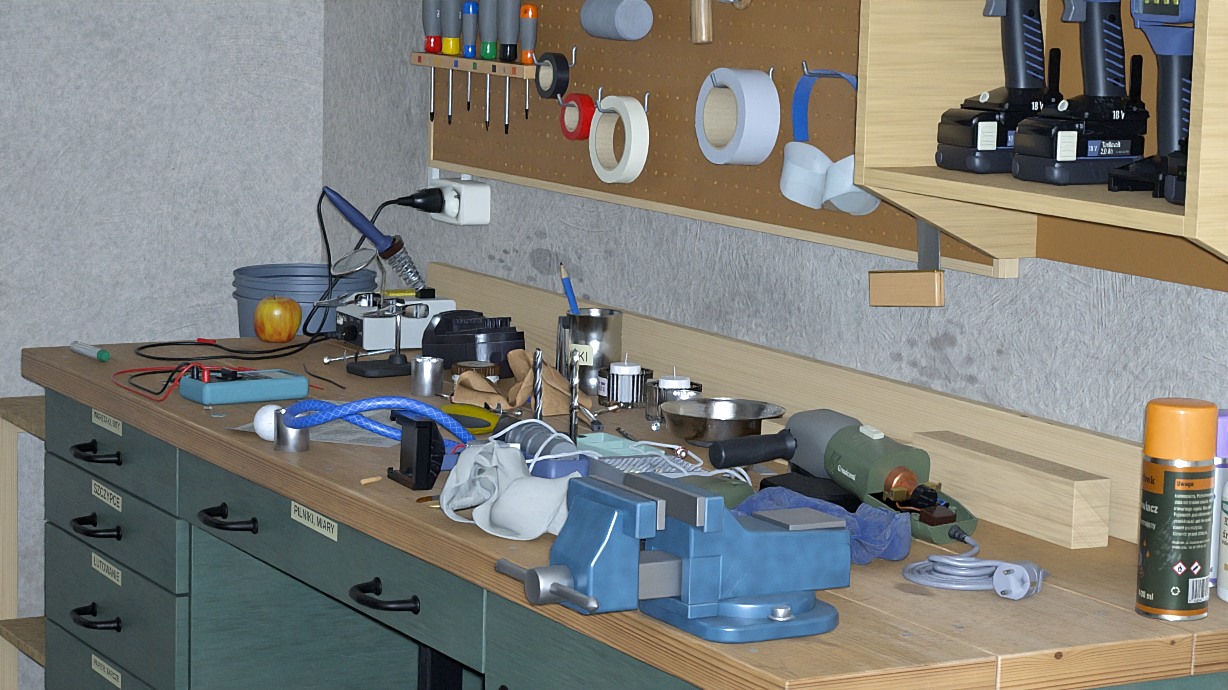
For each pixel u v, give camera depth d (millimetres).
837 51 3480
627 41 3913
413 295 4304
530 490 2974
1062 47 3132
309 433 3451
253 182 4810
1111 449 3072
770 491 3009
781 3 3581
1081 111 2908
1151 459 2707
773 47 3605
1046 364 3200
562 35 4069
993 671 2563
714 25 3719
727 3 3689
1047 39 3153
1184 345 3001
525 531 2978
